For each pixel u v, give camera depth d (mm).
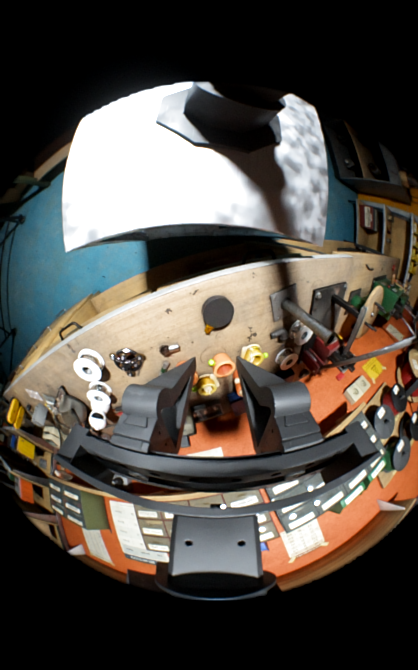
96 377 266
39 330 762
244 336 367
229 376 453
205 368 398
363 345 700
